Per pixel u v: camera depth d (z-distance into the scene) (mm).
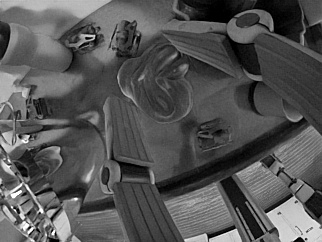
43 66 186
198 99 260
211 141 241
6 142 76
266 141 261
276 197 1343
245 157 257
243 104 256
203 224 1464
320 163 1205
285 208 1166
